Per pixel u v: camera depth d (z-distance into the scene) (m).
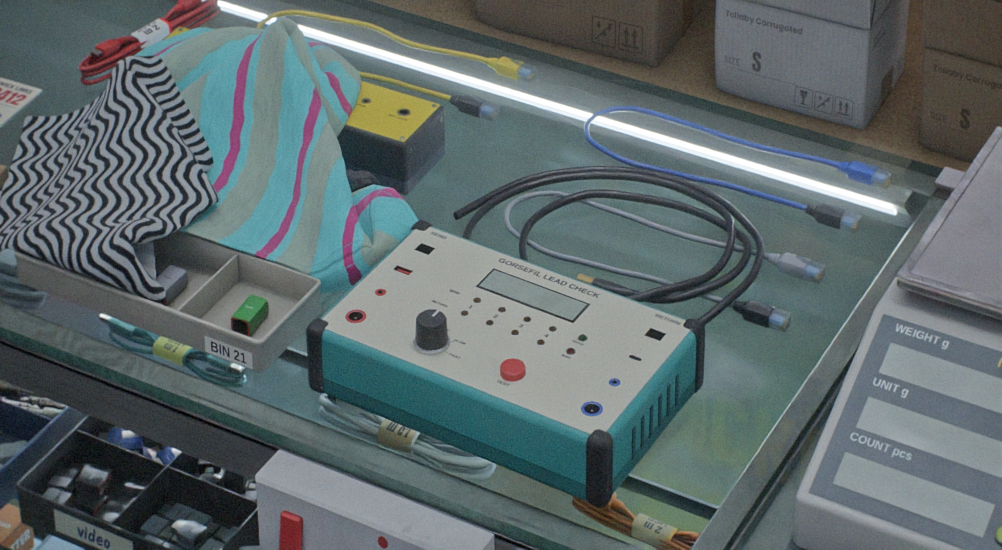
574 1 3.630
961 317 1.541
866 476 1.483
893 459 1.486
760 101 3.529
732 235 1.760
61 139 1.891
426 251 1.690
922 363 1.521
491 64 1.973
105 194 1.754
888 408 1.507
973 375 1.508
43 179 1.838
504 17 3.698
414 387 1.579
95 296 1.708
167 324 1.682
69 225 1.718
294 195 1.776
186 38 1.912
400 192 1.825
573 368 1.572
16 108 1.933
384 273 1.660
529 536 1.524
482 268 1.663
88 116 1.897
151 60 1.882
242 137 1.828
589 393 1.551
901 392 1.512
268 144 1.818
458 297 1.637
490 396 1.550
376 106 1.848
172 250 1.762
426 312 1.591
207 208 1.757
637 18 3.593
